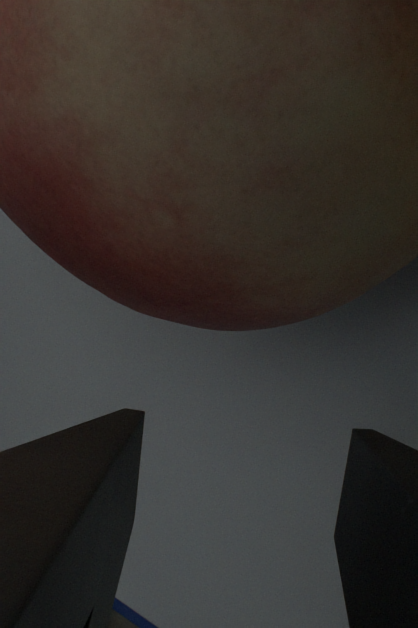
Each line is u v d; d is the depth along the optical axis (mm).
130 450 95
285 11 158
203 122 161
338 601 230
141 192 168
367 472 96
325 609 231
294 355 234
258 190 165
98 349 244
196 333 239
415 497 84
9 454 84
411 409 228
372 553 94
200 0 158
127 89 161
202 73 159
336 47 160
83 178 170
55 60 164
